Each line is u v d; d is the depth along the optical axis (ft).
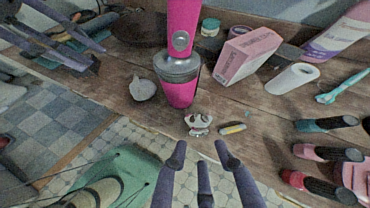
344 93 0.863
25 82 4.417
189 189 2.757
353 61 1.016
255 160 0.661
